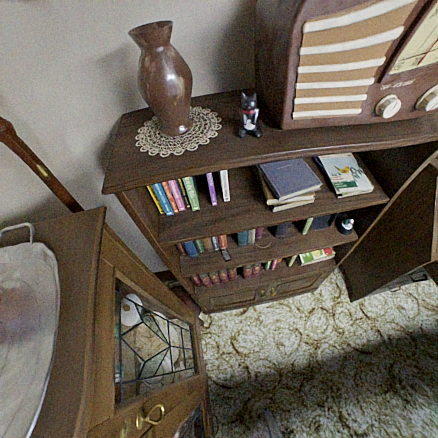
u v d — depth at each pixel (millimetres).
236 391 1147
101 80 468
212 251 850
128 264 476
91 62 429
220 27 414
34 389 226
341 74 297
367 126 400
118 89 498
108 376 288
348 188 597
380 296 1318
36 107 484
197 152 397
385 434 966
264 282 1034
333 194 618
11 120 499
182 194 597
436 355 1104
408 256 792
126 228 1016
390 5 238
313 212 593
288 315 1364
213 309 1347
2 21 369
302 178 568
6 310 286
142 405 358
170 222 630
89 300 289
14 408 219
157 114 387
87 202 827
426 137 370
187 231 608
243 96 346
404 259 816
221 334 1354
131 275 480
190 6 377
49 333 261
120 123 502
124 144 445
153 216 595
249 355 1260
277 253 813
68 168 671
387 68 294
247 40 442
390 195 580
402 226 804
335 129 400
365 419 994
